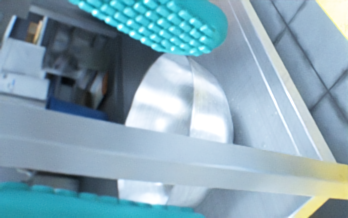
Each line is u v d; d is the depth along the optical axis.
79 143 0.280
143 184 0.766
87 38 2.053
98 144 0.292
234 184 0.393
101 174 0.308
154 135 0.338
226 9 0.873
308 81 0.902
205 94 0.587
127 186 0.748
